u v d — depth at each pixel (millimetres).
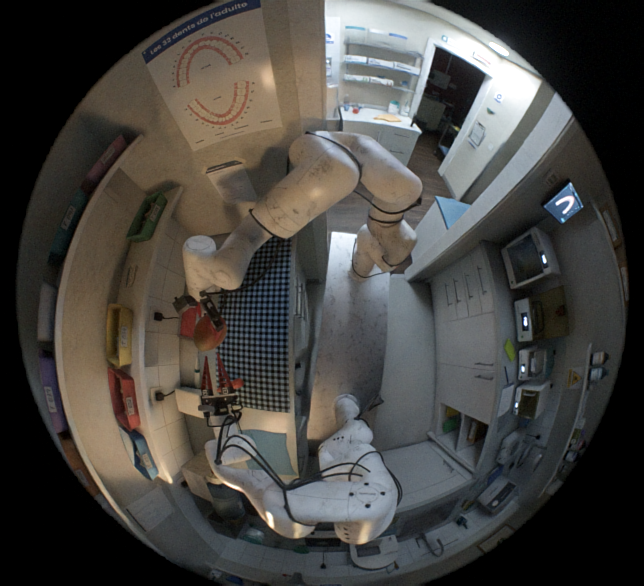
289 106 274
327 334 752
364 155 249
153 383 459
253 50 97
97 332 236
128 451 158
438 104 1781
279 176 520
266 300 729
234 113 261
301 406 1413
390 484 190
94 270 233
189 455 491
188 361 664
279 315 713
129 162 242
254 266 769
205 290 346
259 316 713
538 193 292
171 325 644
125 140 156
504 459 333
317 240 940
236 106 242
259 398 627
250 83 187
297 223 259
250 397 628
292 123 327
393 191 245
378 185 254
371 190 279
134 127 141
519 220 522
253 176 504
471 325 969
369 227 456
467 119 1023
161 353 551
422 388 1412
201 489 272
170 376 576
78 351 137
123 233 349
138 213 368
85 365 153
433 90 1620
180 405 530
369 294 791
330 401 679
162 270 592
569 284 325
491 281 749
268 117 297
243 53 98
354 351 732
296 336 1009
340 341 744
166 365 567
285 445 570
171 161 339
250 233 358
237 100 225
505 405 532
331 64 737
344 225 1851
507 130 558
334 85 958
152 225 379
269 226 253
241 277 314
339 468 281
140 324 322
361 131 1288
